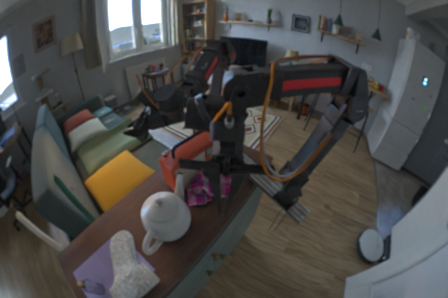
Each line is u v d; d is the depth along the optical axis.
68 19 1.140
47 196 0.350
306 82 0.251
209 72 0.505
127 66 2.500
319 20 1.684
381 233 0.988
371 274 0.538
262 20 2.320
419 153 1.262
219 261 0.712
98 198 0.739
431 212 0.444
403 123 1.280
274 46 2.502
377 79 1.712
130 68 2.485
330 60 0.287
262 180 0.588
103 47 1.930
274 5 2.036
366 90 0.233
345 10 1.439
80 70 1.776
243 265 0.969
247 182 0.606
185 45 3.235
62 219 0.409
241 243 1.101
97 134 1.245
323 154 0.359
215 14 2.685
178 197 0.427
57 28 1.067
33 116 1.296
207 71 0.490
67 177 0.671
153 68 2.709
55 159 0.611
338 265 0.875
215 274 0.915
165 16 2.630
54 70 1.374
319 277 0.835
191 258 0.389
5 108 0.771
